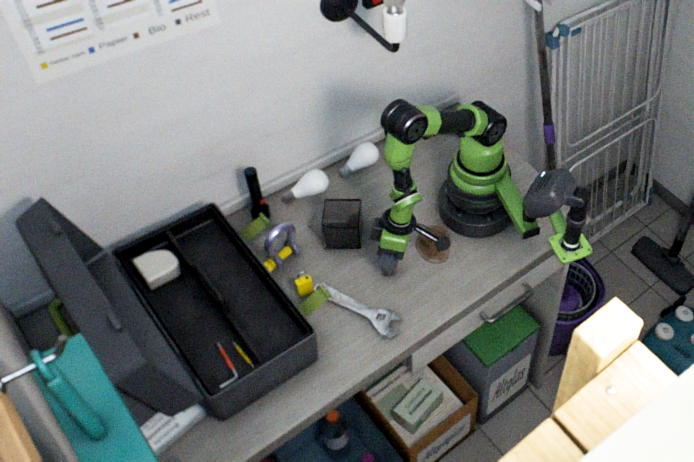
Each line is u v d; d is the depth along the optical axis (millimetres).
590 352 514
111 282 1378
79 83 1246
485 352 2057
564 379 563
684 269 2790
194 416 1316
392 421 2139
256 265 1457
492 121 1526
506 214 1705
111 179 1400
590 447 482
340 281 1574
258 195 1599
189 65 1375
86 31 1202
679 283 2747
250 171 1553
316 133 1718
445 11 1785
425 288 1592
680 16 2582
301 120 1660
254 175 1555
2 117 1189
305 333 1403
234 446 1311
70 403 685
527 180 1851
